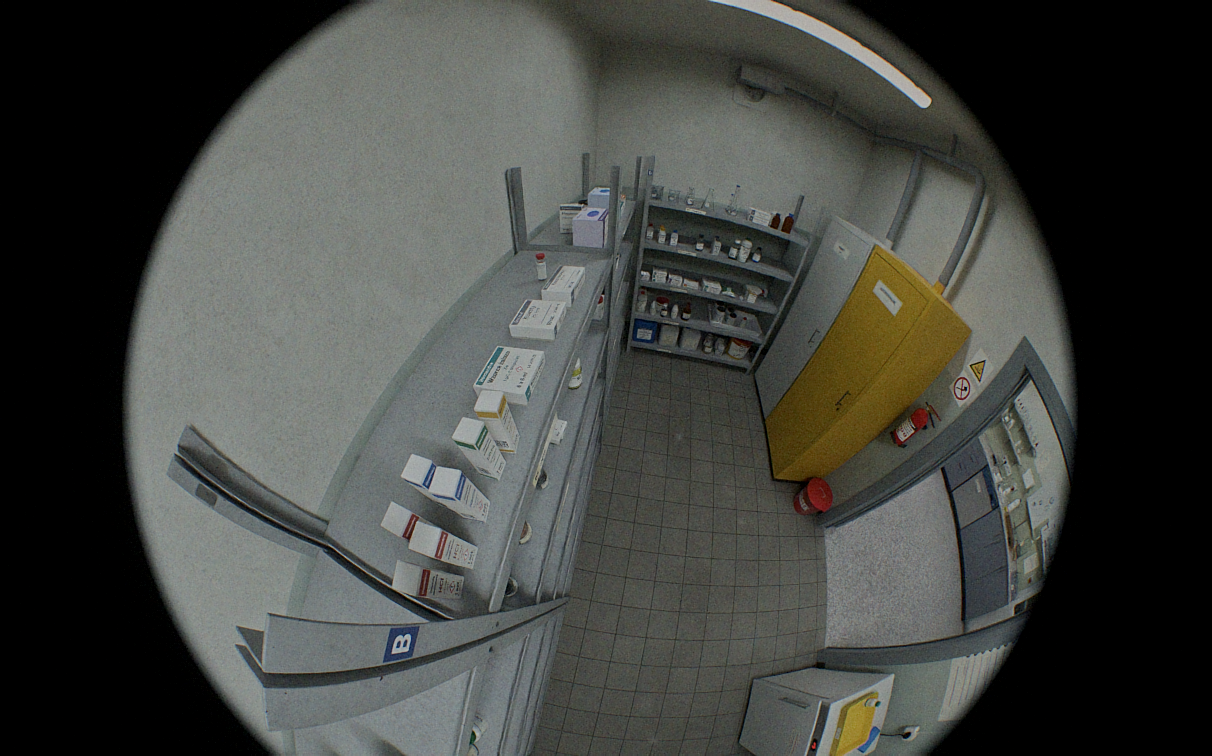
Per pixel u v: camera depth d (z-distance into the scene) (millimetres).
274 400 243
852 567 1544
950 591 979
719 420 2460
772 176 1537
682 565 1708
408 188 399
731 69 869
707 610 1504
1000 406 367
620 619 1488
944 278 613
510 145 685
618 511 1948
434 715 194
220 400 136
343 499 387
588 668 1276
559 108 876
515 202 850
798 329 1910
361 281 382
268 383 228
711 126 1353
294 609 218
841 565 1575
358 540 347
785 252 2050
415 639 138
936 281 681
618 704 1114
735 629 1401
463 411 526
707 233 2146
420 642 144
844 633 1204
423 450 468
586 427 1367
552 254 982
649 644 1380
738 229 2030
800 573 1595
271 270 184
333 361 363
